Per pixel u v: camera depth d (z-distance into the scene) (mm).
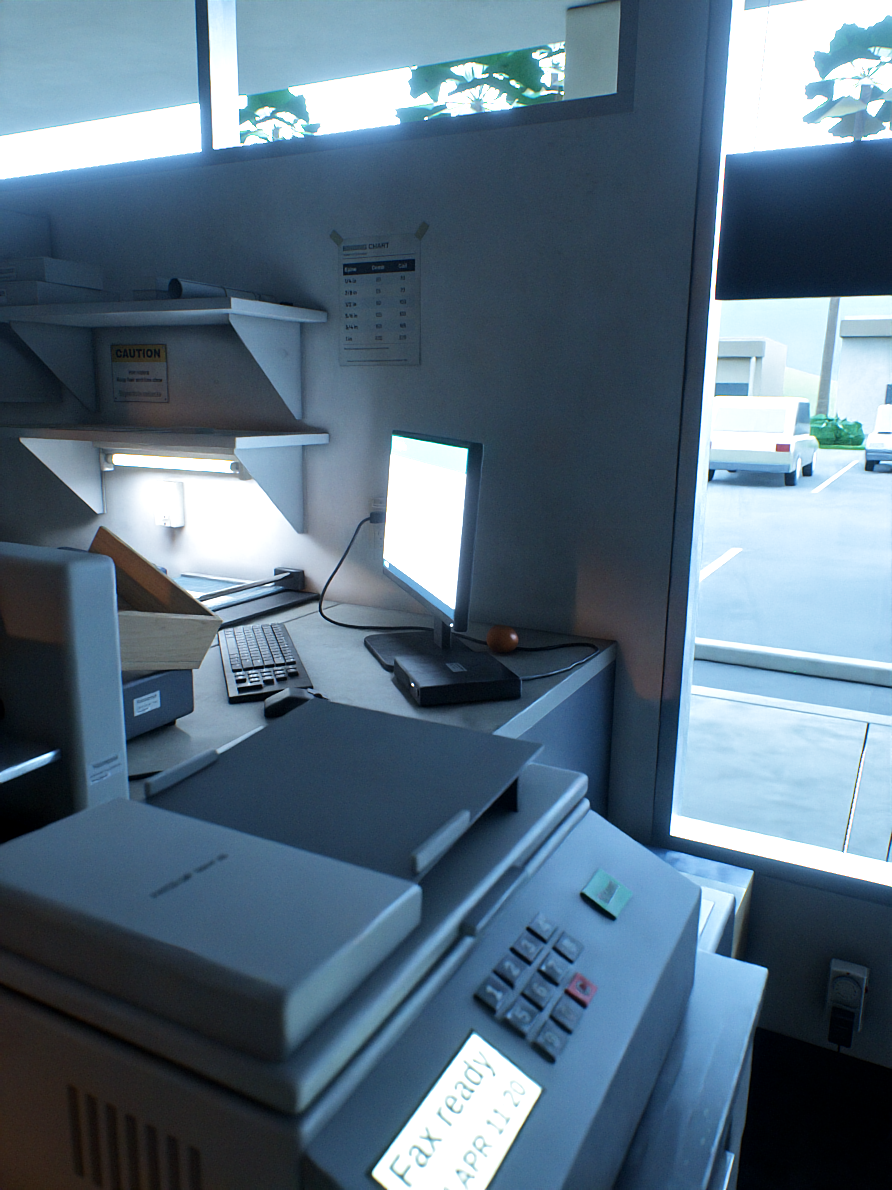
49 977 473
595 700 1837
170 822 582
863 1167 1712
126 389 2444
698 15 1641
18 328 2268
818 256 1572
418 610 2148
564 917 617
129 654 1243
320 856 544
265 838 577
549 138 1804
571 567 1950
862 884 1799
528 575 2000
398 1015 482
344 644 1865
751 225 1612
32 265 2117
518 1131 458
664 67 1683
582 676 1743
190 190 2230
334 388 2143
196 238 2248
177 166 2247
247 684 1532
